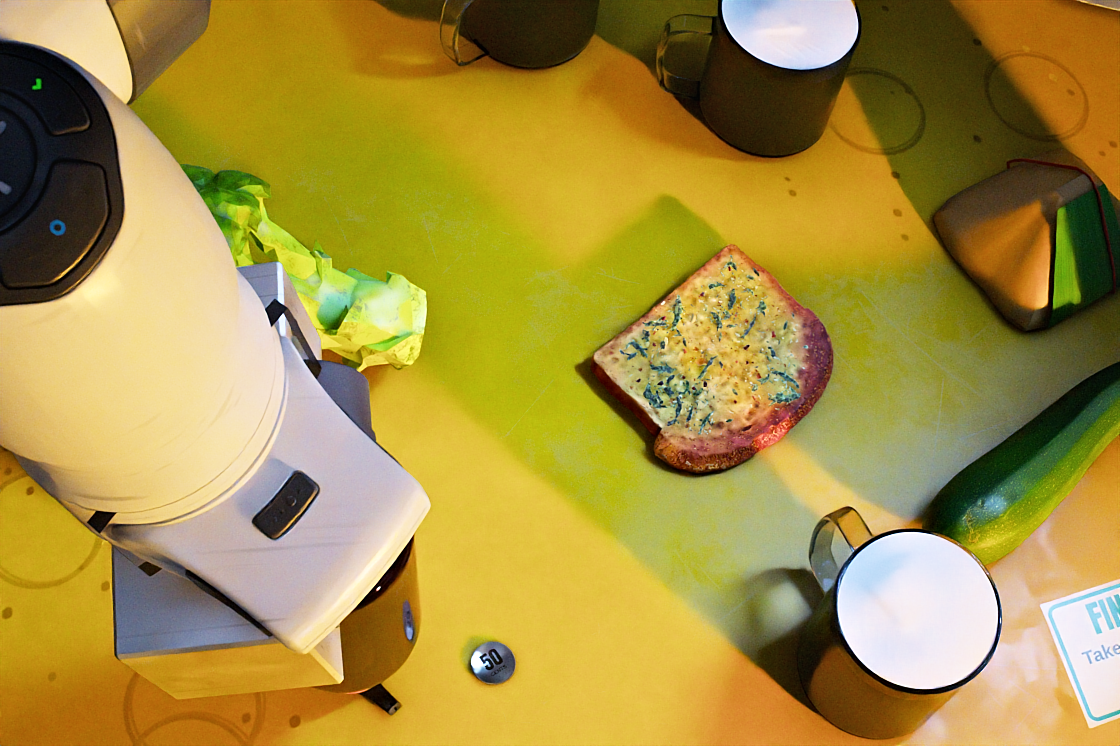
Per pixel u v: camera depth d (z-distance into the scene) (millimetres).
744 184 1003
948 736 849
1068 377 957
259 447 487
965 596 786
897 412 937
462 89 1021
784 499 907
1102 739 853
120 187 379
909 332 963
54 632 841
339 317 870
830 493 911
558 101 1022
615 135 1013
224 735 823
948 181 1016
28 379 386
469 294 953
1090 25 1089
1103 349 968
